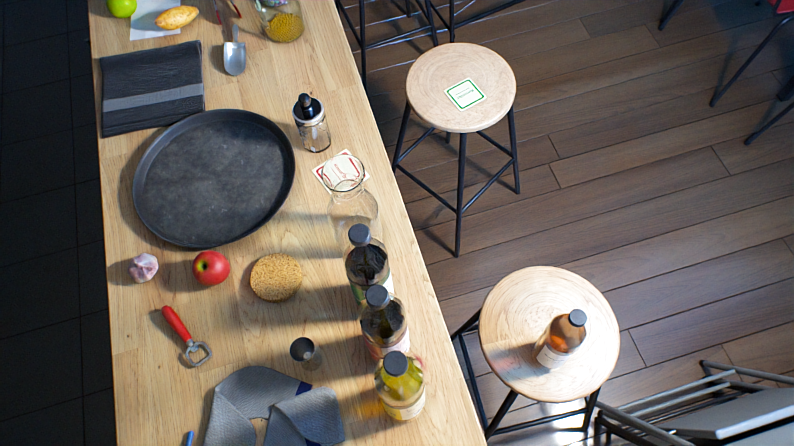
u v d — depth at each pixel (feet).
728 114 7.919
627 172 7.560
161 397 3.382
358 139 4.173
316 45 4.606
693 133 7.800
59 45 8.973
